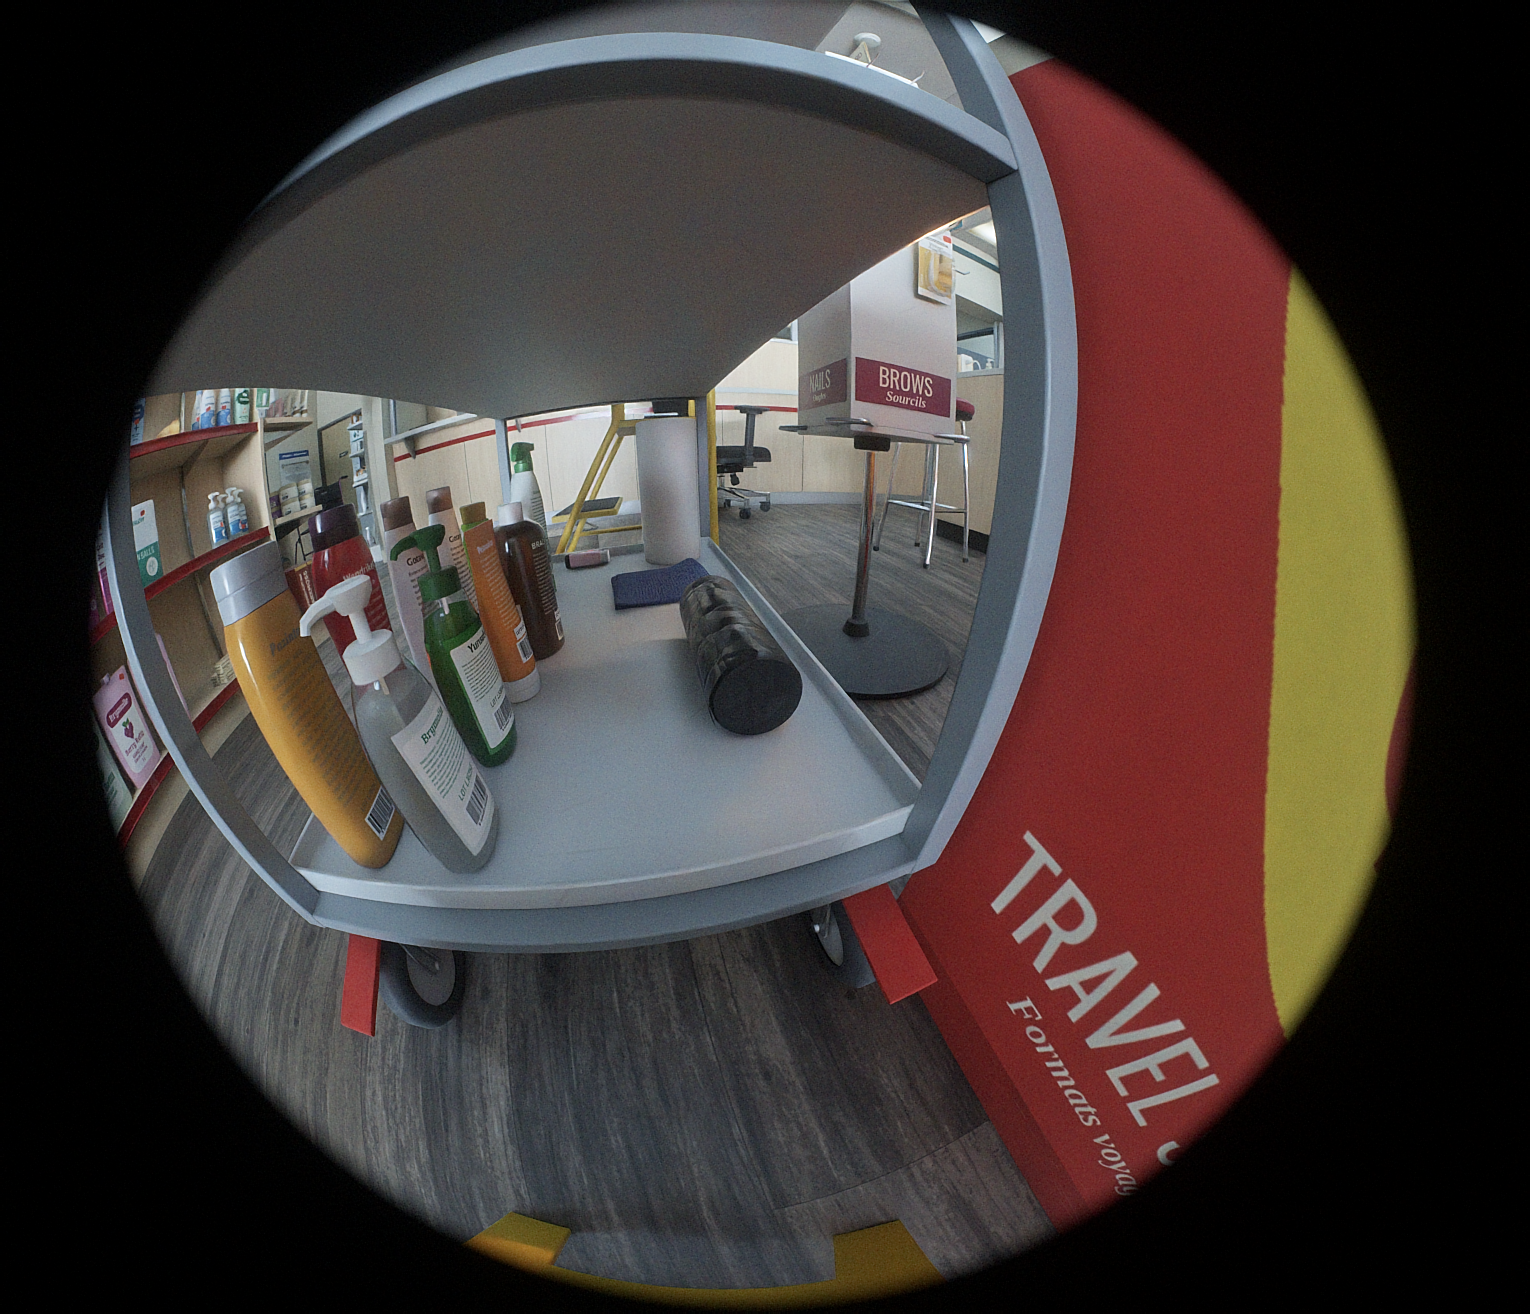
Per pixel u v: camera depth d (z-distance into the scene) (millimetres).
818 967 273
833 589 1143
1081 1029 84
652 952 284
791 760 277
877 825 203
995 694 142
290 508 640
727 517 2358
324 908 112
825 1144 121
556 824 217
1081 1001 92
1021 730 158
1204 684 69
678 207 102
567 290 173
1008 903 159
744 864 185
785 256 158
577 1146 101
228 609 67
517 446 568
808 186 87
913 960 175
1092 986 90
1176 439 63
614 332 279
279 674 99
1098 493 102
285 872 95
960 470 1691
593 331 266
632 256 146
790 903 183
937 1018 206
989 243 1832
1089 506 107
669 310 243
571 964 260
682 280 189
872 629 818
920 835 196
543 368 351
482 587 271
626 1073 175
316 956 146
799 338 588
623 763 272
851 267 166
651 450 635
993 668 139
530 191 65
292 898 91
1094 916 103
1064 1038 91
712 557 782
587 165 59
